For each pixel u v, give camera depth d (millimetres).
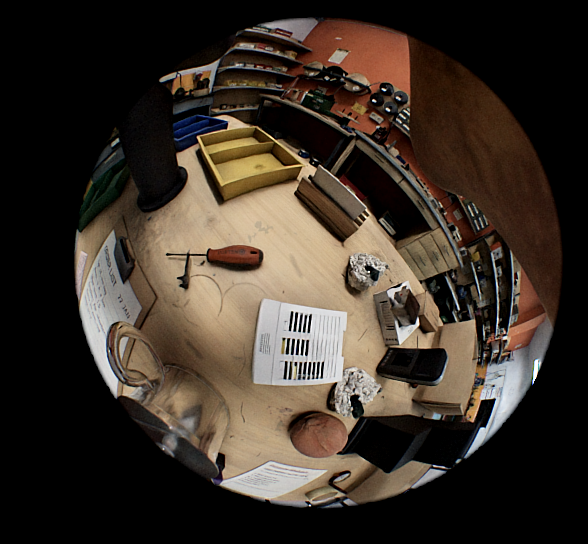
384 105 750
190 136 150
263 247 193
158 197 112
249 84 590
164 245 119
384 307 234
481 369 1388
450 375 167
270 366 112
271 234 206
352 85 663
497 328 901
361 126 1161
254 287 169
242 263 154
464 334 220
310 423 90
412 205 1509
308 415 112
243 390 109
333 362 141
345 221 237
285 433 95
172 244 127
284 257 203
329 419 100
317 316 155
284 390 131
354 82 612
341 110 1093
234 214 188
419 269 1428
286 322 138
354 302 229
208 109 511
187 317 113
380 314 237
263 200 221
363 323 222
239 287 159
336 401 128
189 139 155
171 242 126
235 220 186
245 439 65
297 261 210
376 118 964
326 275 223
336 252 250
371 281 226
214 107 716
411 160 1140
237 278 162
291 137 1652
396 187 1494
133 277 73
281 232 215
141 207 91
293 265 205
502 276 856
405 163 1212
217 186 181
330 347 147
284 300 180
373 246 307
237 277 162
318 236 245
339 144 1076
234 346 130
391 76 412
